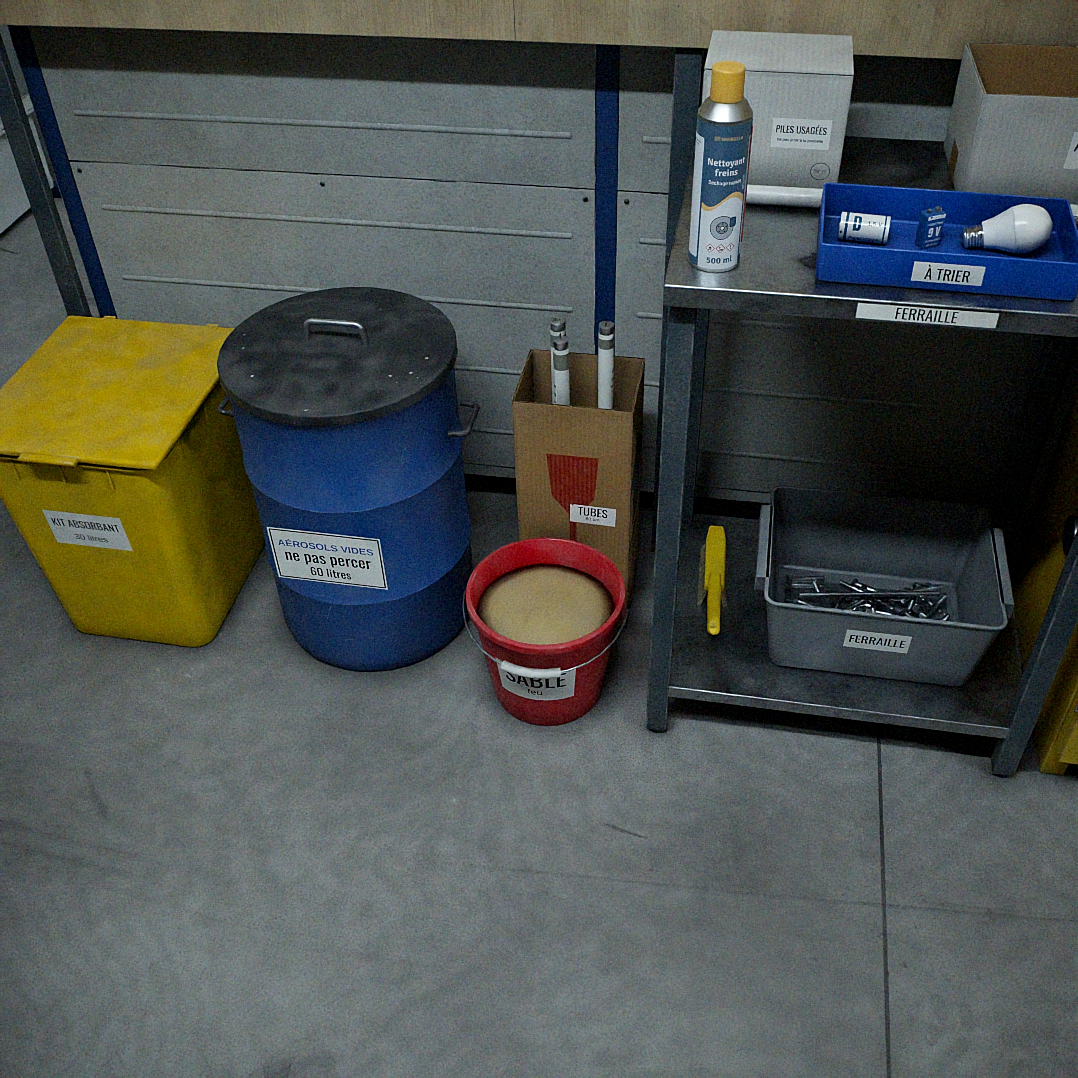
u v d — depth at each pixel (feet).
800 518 6.665
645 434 7.293
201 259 7.045
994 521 6.751
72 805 6.223
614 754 6.385
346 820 6.108
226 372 5.880
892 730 6.454
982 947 5.467
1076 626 5.839
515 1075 5.080
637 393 6.135
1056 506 6.427
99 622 7.060
